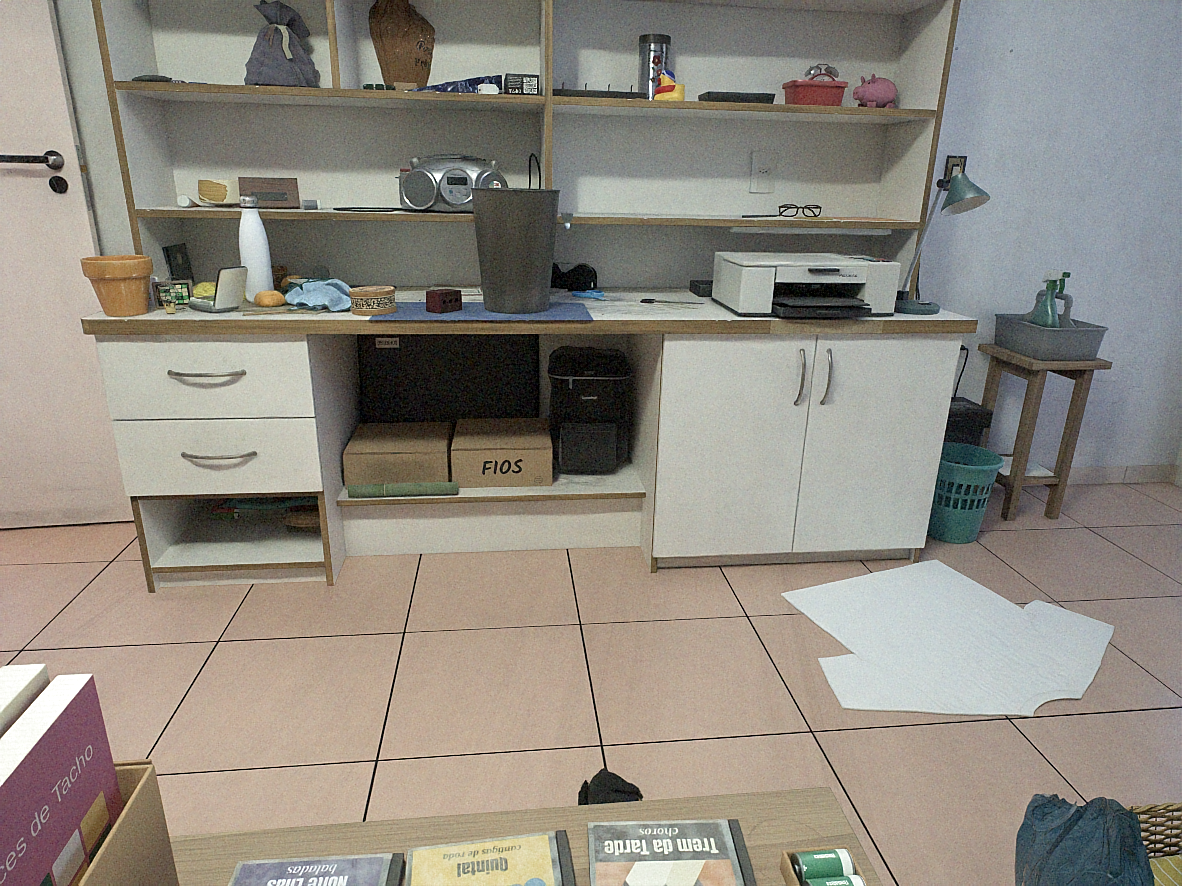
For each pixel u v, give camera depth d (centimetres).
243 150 217.0
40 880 47.0
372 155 221.4
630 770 143.2
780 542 214.8
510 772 142.0
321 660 173.6
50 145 202.0
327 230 226.7
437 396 242.1
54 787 48.6
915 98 220.0
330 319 178.5
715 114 216.0
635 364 233.6
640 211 235.5
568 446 225.9
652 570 214.9
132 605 193.6
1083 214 253.7
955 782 142.1
